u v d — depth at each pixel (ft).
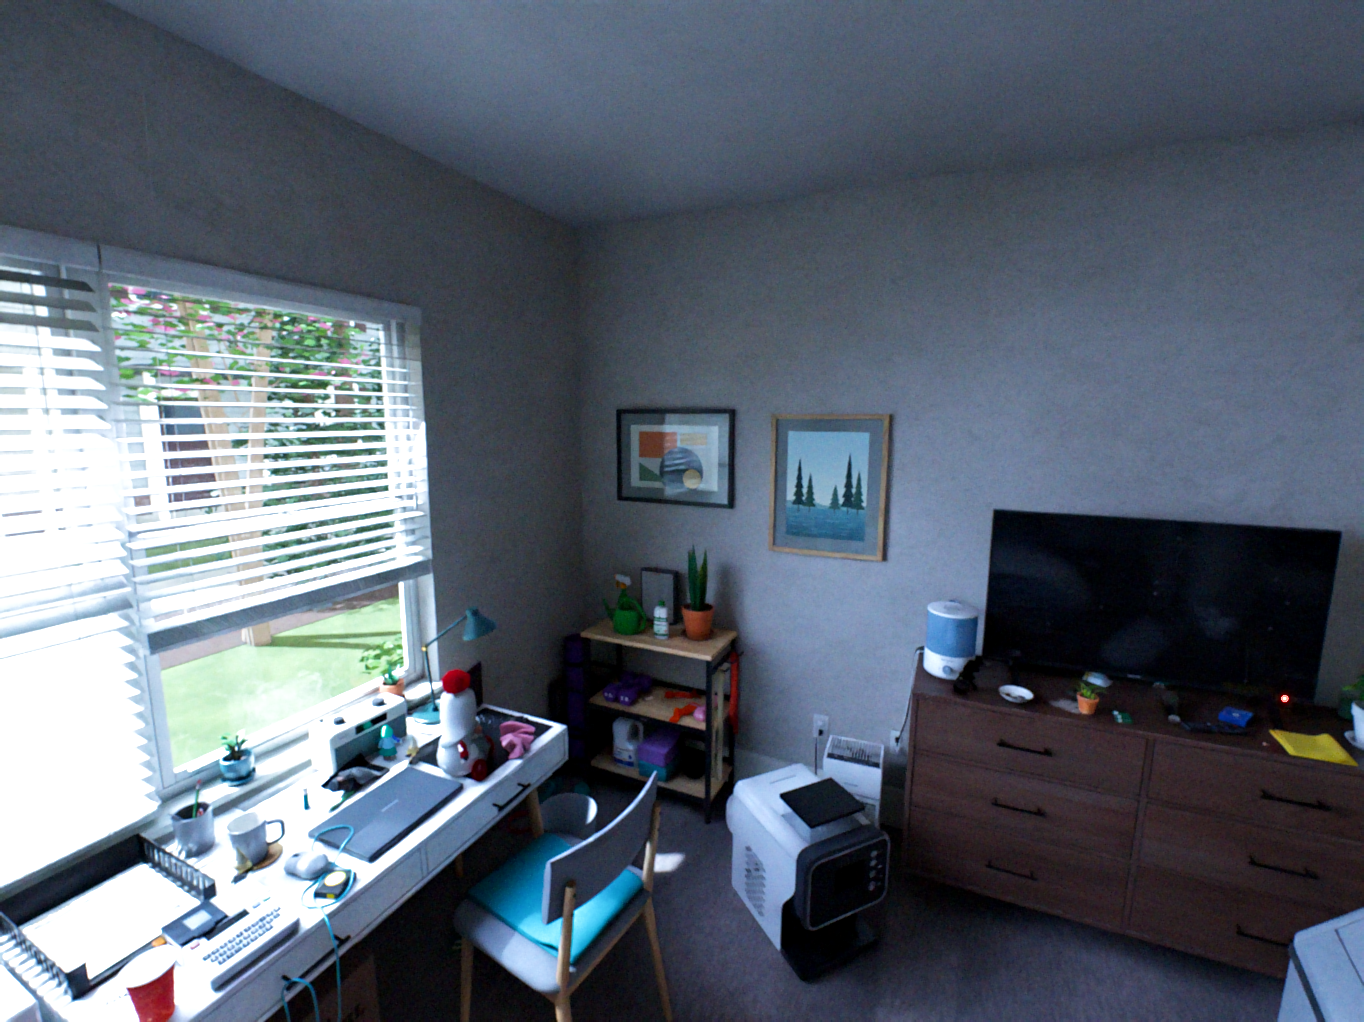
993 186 7.150
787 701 9.120
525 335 8.666
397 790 5.455
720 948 6.607
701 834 8.454
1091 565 6.693
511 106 5.774
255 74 5.160
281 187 5.437
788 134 6.336
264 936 3.834
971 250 7.336
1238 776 5.605
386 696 6.427
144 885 4.321
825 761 7.855
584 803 7.936
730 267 8.648
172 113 4.632
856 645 8.563
